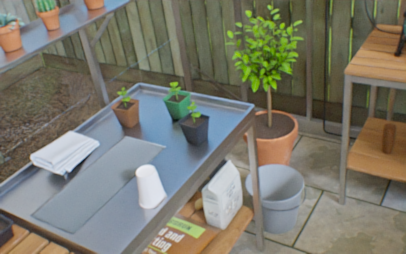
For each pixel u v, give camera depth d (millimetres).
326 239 2231
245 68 2290
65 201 1480
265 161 2617
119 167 1600
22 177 1622
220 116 1803
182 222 2025
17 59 1328
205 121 1611
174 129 1767
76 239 1292
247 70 2276
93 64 1845
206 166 1545
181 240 1923
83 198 1483
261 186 2401
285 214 2202
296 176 2303
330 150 2817
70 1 1716
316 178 2617
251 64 2395
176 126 1783
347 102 2065
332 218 2341
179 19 2289
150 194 1382
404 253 2102
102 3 1640
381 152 2350
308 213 2394
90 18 1555
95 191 1505
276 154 2567
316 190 2533
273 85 2367
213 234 1973
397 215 2301
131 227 1346
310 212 2404
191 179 1476
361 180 2554
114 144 1733
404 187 2463
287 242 2249
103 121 1890
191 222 2035
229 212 2040
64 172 1610
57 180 1588
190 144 1667
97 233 1343
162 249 1886
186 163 1573
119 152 1676
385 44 2157
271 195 2442
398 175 2189
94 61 1841
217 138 1676
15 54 1358
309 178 2625
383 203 2384
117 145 1718
